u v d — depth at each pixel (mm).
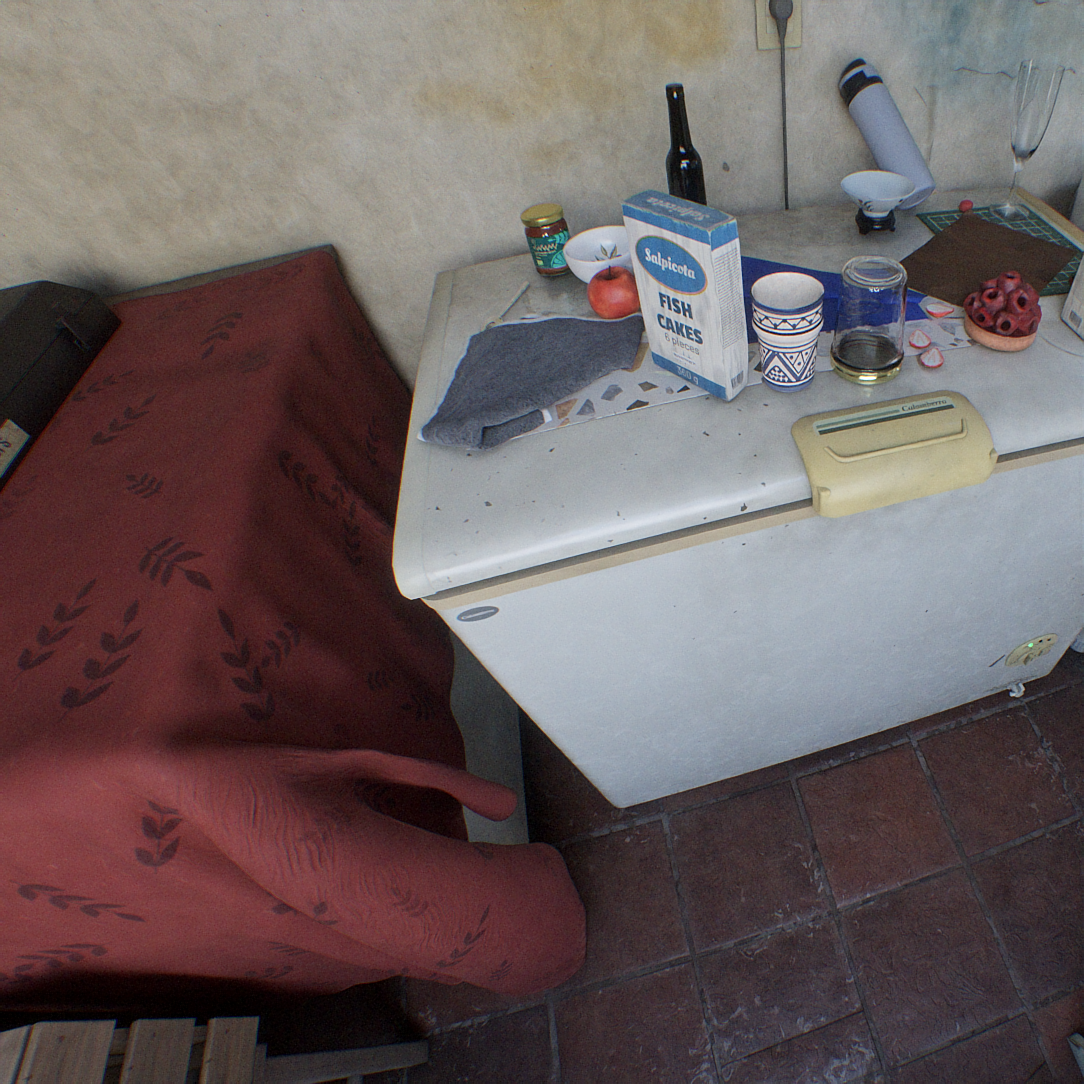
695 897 1198
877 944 1146
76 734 404
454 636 1083
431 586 579
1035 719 1421
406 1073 1002
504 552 587
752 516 661
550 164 937
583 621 713
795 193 1105
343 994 1070
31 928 465
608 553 634
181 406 652
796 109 985
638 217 574
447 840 707
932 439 650
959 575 907
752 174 1053
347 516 778
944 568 877
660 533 629
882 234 951
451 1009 1065
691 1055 1034
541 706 835
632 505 611
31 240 756
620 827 1280
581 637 737
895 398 701
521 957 853
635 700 903
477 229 978
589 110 893
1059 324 801
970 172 1165
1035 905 1182
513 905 794
